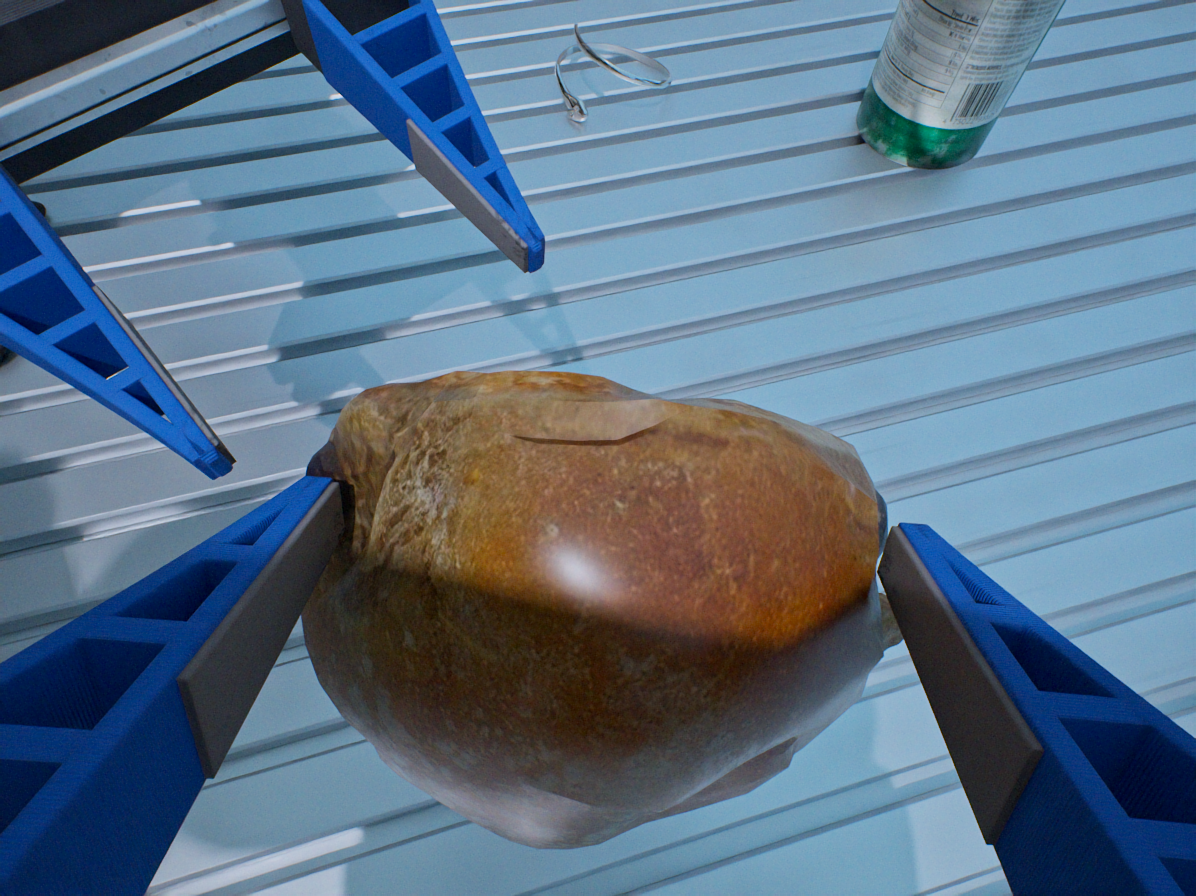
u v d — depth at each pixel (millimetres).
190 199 385
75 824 57
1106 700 73
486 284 362
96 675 75
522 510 83
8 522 295
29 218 138
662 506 84
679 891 238
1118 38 472
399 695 92
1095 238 393
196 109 420
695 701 83
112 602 77
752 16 477
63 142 170
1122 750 73
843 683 97
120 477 306
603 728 82
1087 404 335
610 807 89
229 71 184
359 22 178
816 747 260
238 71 186
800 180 403
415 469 92
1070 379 343
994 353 348
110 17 158
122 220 382
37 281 135
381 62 169
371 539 98
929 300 363
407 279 362
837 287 367
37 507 299
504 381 92
